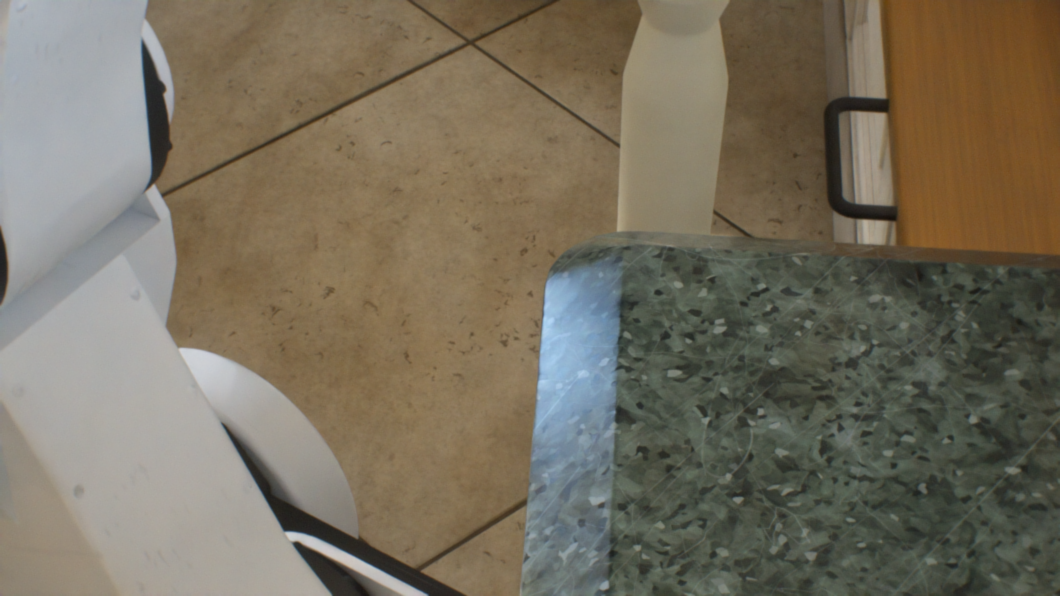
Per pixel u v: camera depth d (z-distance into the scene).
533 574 0.666
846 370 0.710
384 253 2.149
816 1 2.432
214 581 1.357
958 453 0.687
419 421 2.005
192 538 1.349
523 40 2.373
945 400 0.702
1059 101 1.557
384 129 2.270
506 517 1.935
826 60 2.351
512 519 1.931
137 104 1.250
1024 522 0.670
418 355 2.059
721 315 0.725
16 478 1.314
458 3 2.412
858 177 2.070
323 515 1.740
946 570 0.656
